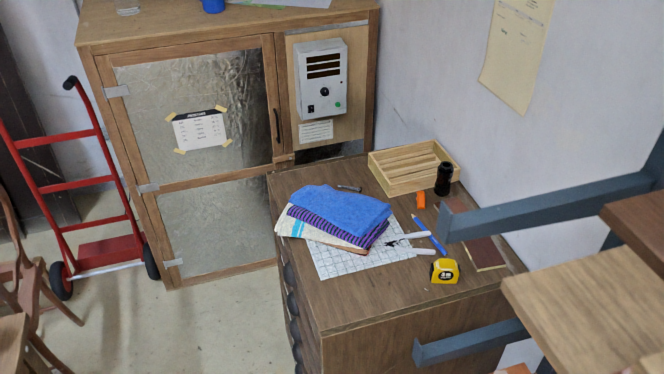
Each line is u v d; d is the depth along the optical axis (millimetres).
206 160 2036
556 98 1061
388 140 2115
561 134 1069
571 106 1022
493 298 1263
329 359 1203
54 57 2450
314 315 1177
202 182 2096
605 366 519
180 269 2390
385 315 1178
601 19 901
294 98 1969
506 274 1272
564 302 581
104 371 2133
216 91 1853
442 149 1593
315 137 2124
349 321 1165
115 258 2565
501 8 1178
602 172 977
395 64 1873
